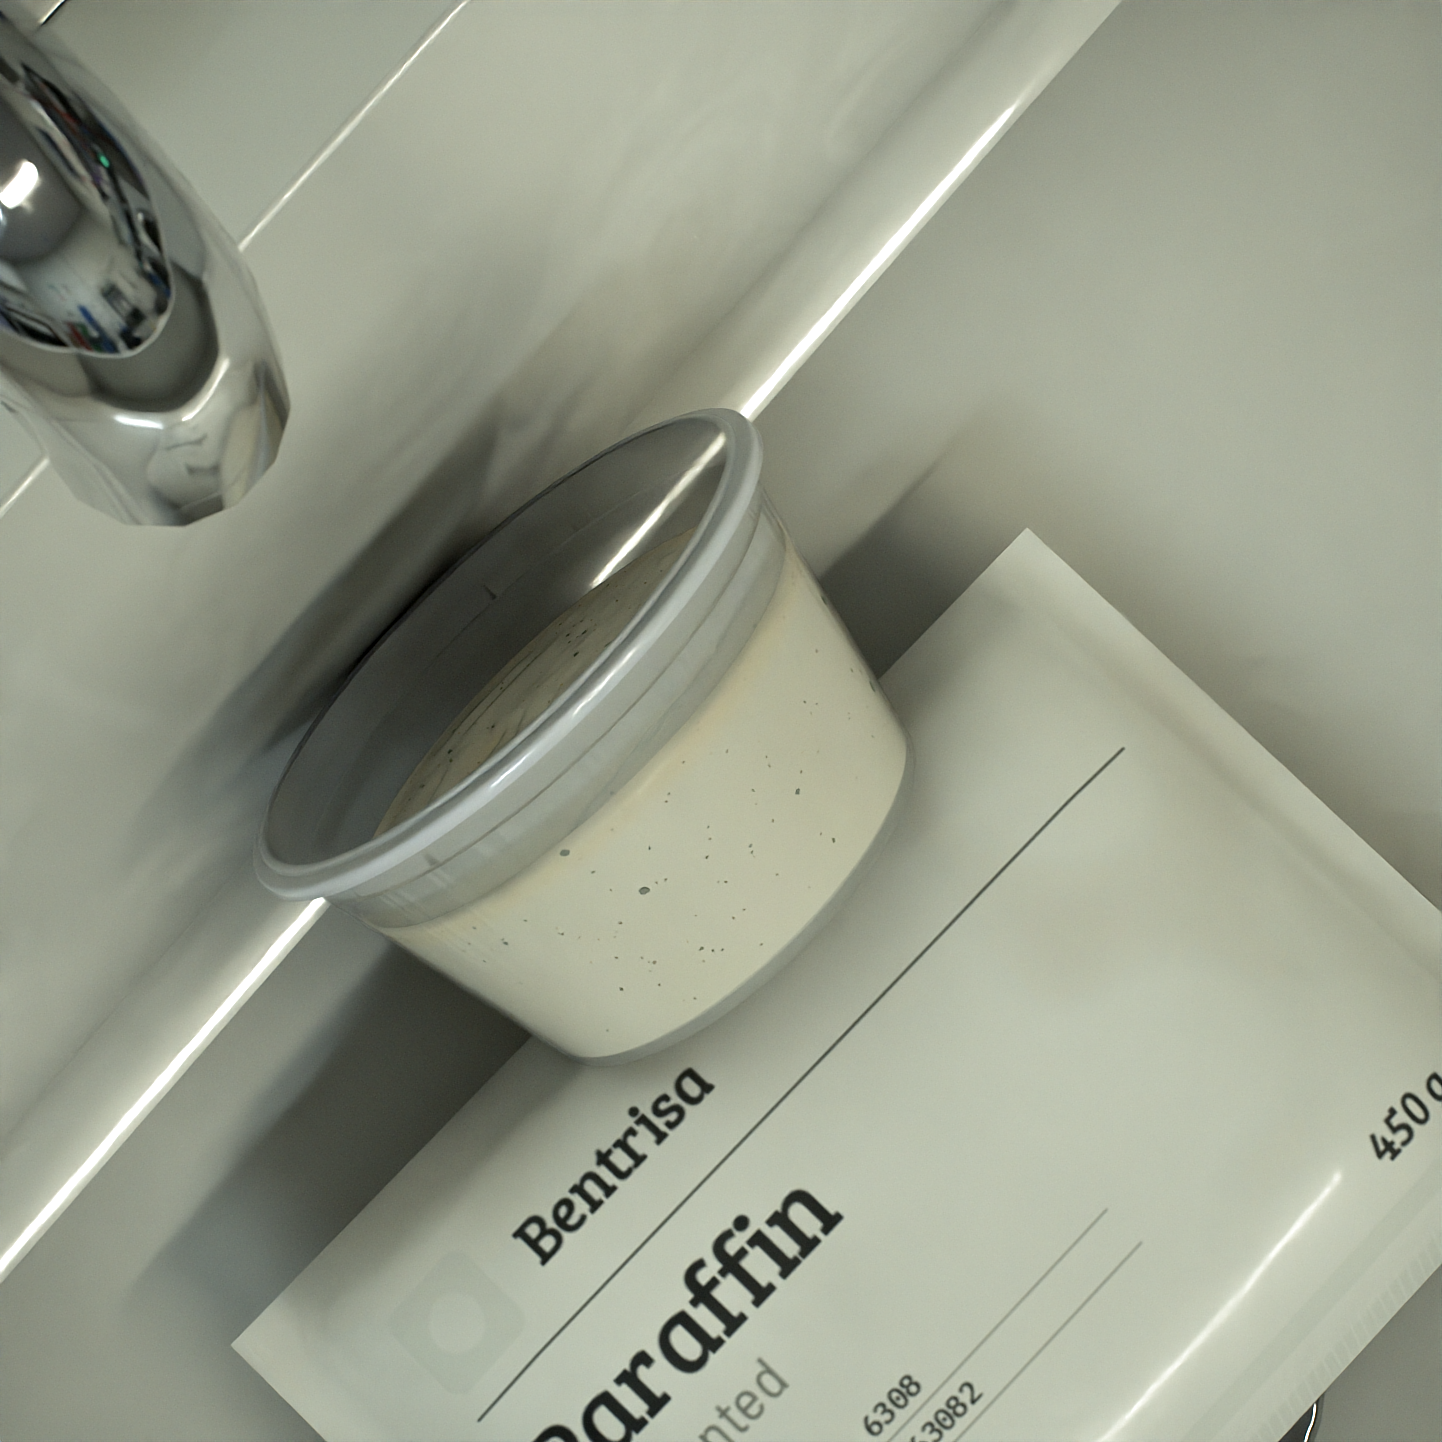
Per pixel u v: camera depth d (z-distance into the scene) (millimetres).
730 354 473
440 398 417
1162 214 480
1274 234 480
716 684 393
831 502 473
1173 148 482
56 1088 454
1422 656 470
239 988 461
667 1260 415
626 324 447
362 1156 458
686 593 385
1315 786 467
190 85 359
